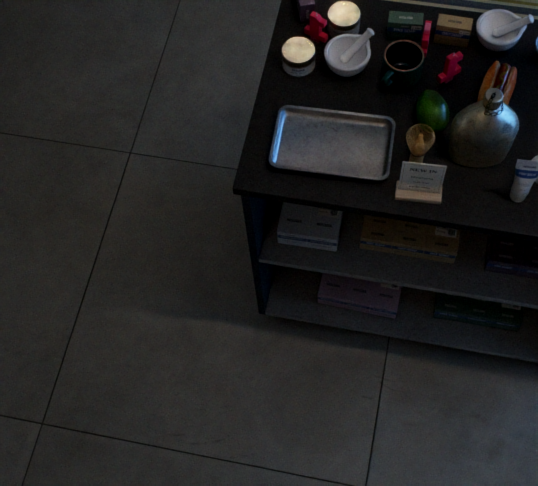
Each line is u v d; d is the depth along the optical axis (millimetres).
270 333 2500
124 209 2705
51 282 2605
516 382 2402
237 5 3047
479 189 1766
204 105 2865
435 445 2336
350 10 1921
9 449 2386
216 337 2502
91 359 2491
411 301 2416
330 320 2402
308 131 1843
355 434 2359
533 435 2335
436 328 2377
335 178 1793
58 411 2427
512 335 2358
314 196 1777
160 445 2371
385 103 1870
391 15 1902
